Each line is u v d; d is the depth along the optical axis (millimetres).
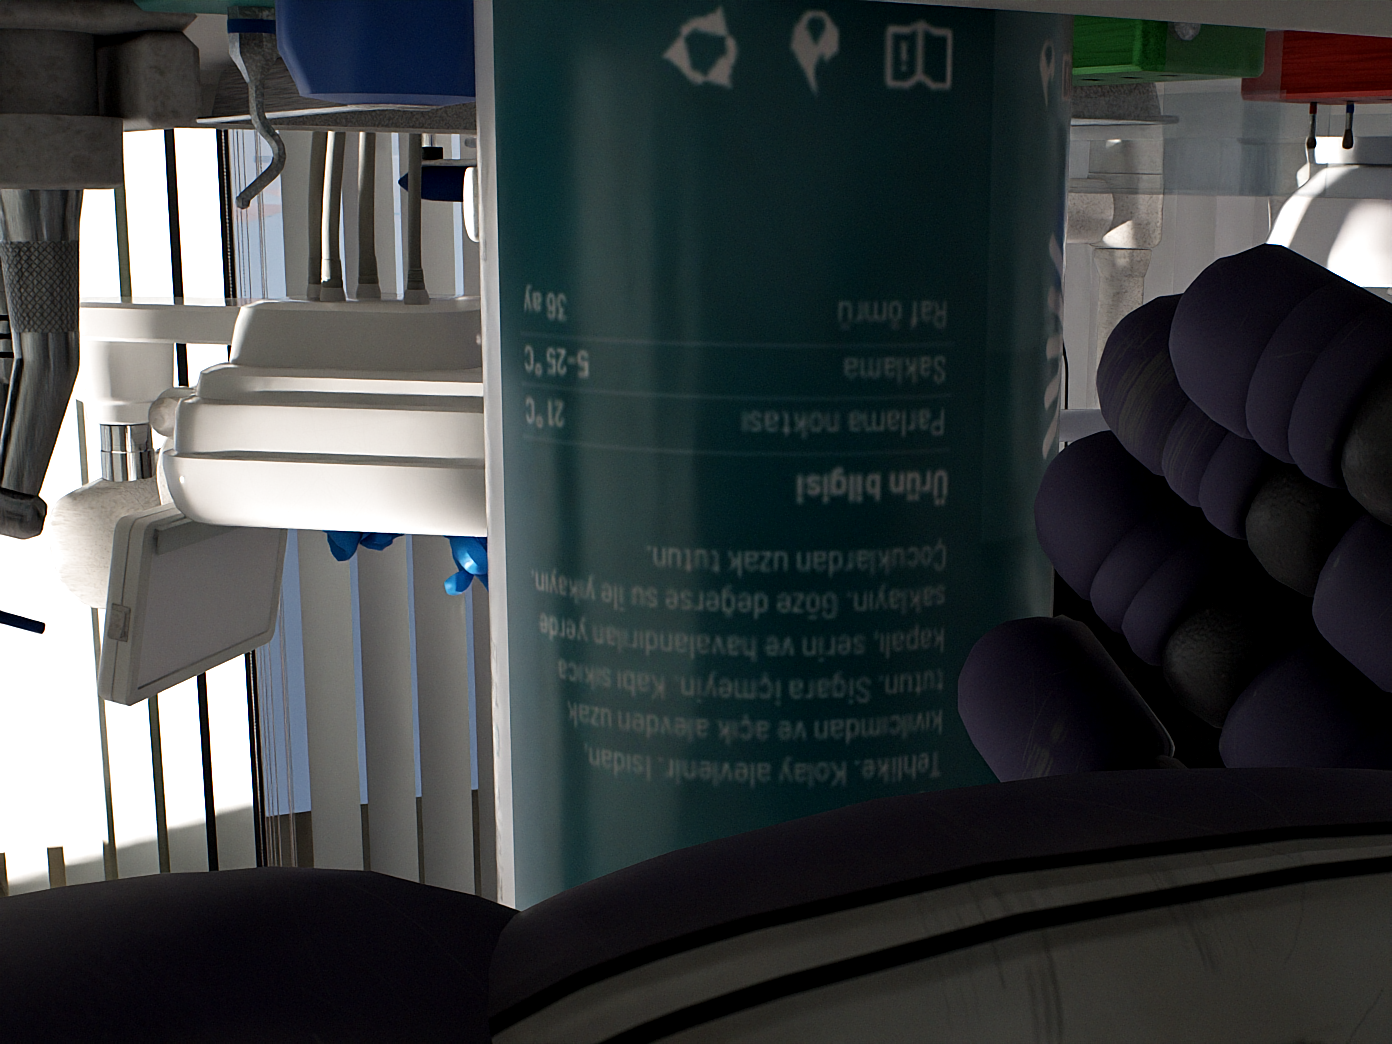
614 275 206
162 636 1449
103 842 4203
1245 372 139
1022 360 219
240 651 1579
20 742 3448
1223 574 170
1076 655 181
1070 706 178
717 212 202
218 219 3628
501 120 214
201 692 4001
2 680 3445
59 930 66
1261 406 139
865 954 70
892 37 200
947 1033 69
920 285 207
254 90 354
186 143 3652
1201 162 4836
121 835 3744
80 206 425
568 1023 67
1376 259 2289
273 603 1617
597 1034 66
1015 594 225
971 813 77
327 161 1403
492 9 212
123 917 67
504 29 211
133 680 1419
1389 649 149
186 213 3688
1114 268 2609
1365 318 136
